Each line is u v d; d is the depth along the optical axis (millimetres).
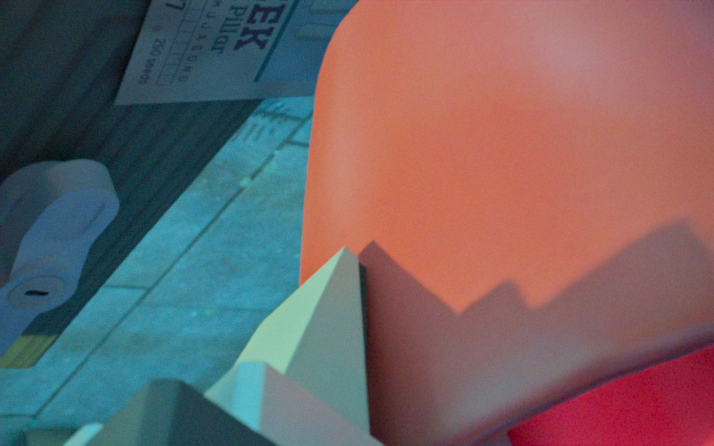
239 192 1831
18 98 286
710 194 116
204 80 307
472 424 110
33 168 310
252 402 93
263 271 2068
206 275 1999
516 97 138
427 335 122
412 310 126
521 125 134
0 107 286
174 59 294
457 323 119
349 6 303
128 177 334
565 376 106
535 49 144
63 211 303
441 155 139
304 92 329
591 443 205
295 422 95
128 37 284
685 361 206
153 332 2106
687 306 105
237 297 2113
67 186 296
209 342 2229
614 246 114
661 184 119
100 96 299
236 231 1915
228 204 1848
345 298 127
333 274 129
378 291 134
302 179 1860
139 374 2227
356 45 175
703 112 127
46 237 308
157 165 334
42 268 308
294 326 121
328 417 99
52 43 275
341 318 123
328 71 185
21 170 310
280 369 108
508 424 109
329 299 124
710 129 124
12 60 274
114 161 325
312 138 183
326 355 114
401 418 118
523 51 145
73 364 2088
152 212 354
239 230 1916
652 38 140
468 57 149
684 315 105
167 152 331
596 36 142
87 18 273
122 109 307
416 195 138
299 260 2087
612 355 105
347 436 99
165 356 2206
